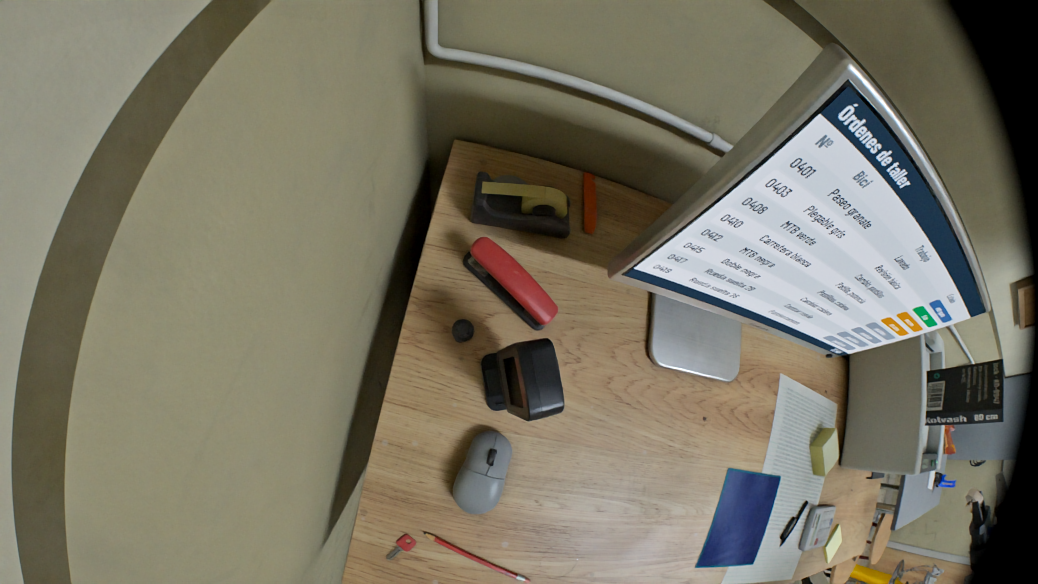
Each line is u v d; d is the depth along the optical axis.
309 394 0.292
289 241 0.200
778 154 0.115
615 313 0.447
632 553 0.370
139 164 0.078
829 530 0.321
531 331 0.442
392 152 0.366
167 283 0.106
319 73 0.167
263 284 0.181
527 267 0.462
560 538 0.381
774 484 0.375
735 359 0.418
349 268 0.330
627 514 0.385
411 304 0.451
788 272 0.197
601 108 0.371
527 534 0.383
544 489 0.397
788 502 0.364
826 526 0.326
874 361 0.334
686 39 0.224
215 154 0.113
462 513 0.391
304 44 0.141
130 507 0.089
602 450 0.407
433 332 0.443
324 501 0.404
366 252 0.373
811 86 0.074
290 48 0.131
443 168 0.618
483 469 0.372
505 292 0.446
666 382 0.425
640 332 0.441
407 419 0.419
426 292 0.454
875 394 0.314
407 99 0.359
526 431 0.414
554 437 0.412
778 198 0.141
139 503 0.095
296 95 0.154
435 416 0.420
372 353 0.530
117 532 0.079
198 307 0.128
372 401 0.621
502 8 0.272
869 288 0.150
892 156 0.061
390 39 0.247
